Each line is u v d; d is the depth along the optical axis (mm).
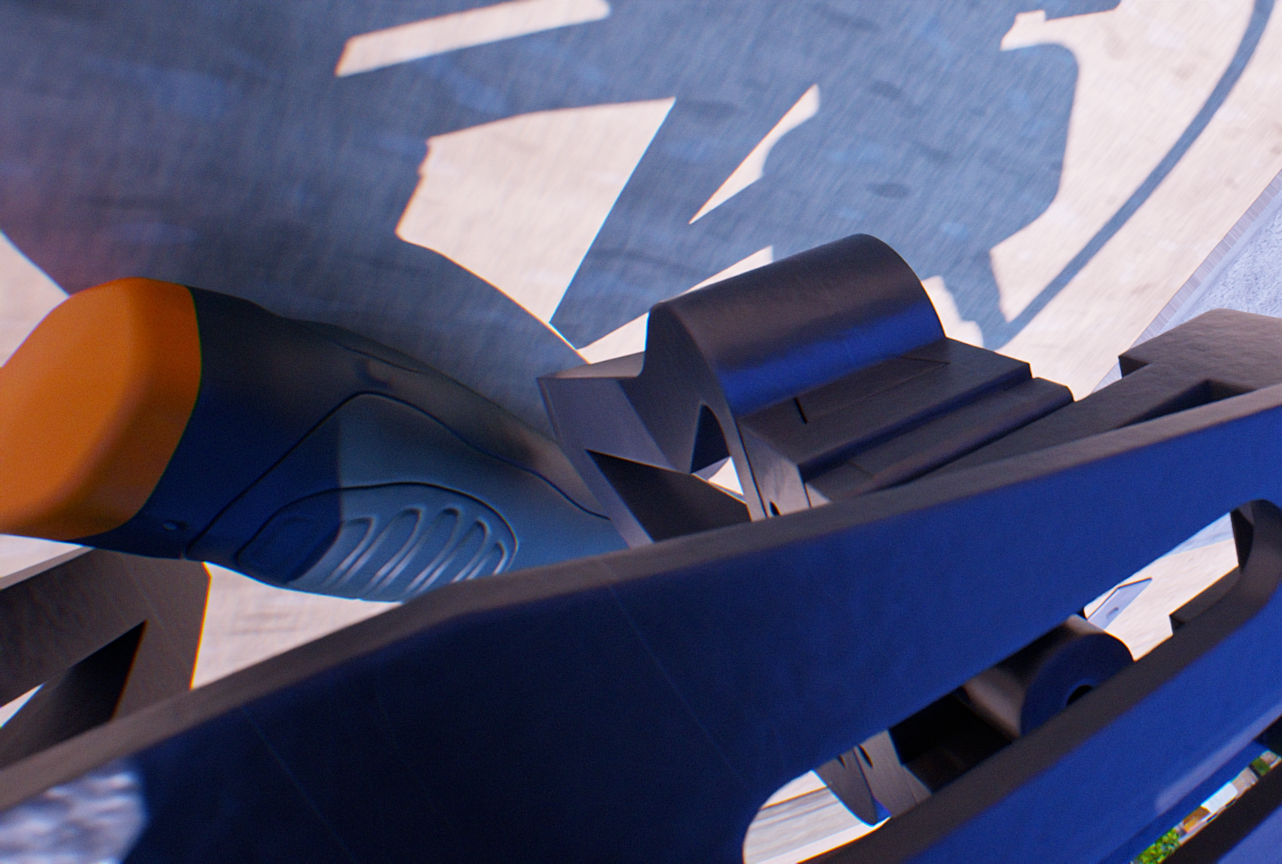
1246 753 75
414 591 97
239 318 78
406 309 110
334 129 89
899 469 61
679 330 72
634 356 107
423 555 95
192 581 86
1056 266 211
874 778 75
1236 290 274
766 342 73
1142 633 533
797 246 154
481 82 100
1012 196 184
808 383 74
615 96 114
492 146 106
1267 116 227
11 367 67
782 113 135
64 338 67
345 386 88
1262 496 51
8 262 71
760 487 70
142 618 75
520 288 121
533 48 102
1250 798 56
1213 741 50
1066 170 190
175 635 79
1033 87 167
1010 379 72
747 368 71
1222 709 50
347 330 96
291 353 83
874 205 160
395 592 95
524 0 97
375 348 97
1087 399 69
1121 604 445
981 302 201
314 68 83
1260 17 198
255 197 85
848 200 155
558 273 125
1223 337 76
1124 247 225
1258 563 54
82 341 66
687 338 72
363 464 86
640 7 109
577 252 125
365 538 87
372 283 104
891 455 62
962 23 146
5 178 67
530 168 112
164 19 69
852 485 59
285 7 77
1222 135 220
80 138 69
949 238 180
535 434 123
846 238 85
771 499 69
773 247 151
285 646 125
